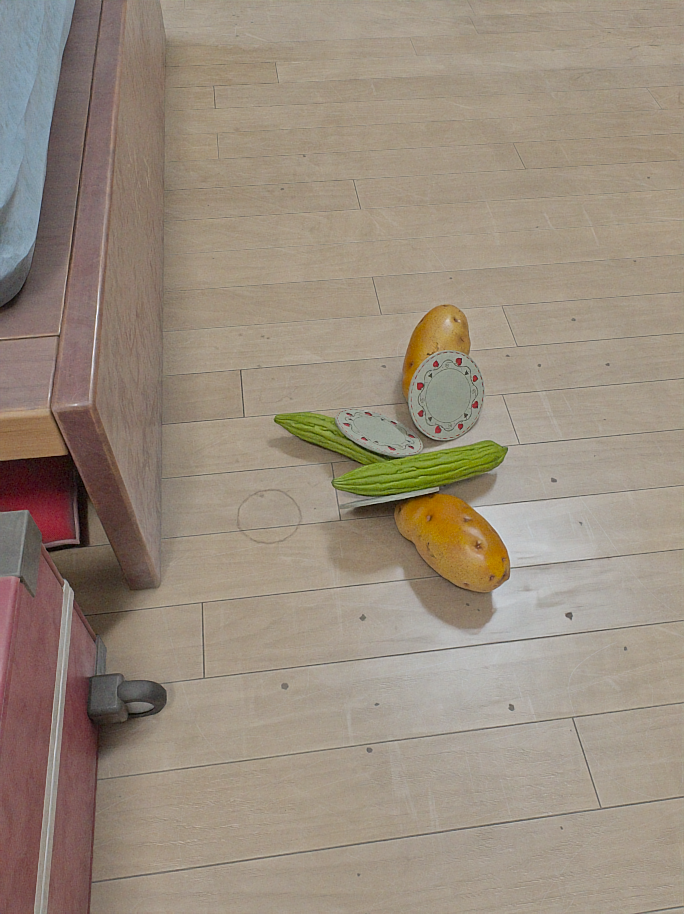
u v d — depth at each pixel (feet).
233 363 3.000
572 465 2.730
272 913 1.876
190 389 2.912
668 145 4.021
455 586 2.429
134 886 1.905
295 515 2.578
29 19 1.993
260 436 2.781
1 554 1.596
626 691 2.233
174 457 2.715
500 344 3.094
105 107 2.441
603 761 2.112
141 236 2.711
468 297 3.263
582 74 4.466
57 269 1.979
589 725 2.171
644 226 3.591
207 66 4.432
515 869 1.946
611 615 2.379
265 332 3.109
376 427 2.701
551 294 3.286
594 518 2.595
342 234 3.508
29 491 2.414
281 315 3.171
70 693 1.869
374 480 2.431
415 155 3.915
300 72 4.412
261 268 3.351
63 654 1.844
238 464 2.702
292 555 2.485
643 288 3.322
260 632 2.321
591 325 3.173
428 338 2.746
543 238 3.520
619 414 2.881
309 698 2.201
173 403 2.868
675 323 3.191
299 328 3.127
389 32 4.739
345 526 2.556
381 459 2.626
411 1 5.013
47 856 1.584
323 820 2.006
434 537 2.312
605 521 2.589
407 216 3.601
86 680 2.030
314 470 2.693
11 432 1.722
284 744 2.122
